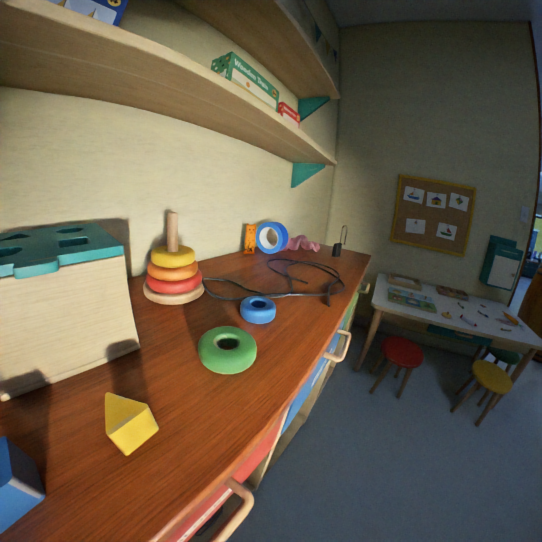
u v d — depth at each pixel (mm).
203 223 598
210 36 416
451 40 730
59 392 113
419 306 876
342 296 442
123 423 92
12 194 185
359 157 1431
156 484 73
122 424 91
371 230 1462
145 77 230
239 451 117
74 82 187
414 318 814
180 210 520
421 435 540
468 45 664
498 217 852
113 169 348
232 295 408
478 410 541
